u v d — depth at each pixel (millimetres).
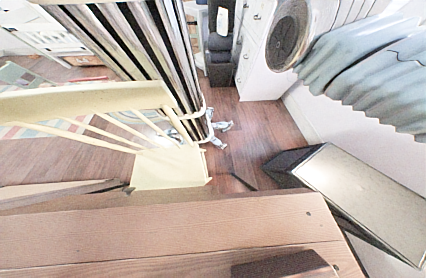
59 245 158
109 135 311
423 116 72
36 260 151
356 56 88
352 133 682
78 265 148
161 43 179
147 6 138
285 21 112
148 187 444
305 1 91
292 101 1131
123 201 211
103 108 213
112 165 909
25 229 168
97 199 251
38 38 1393
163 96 193
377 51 84
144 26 155
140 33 172
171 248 156
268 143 1001
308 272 123
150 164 492
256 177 852
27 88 877
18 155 961
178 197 213
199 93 345
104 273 144
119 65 212
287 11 107
